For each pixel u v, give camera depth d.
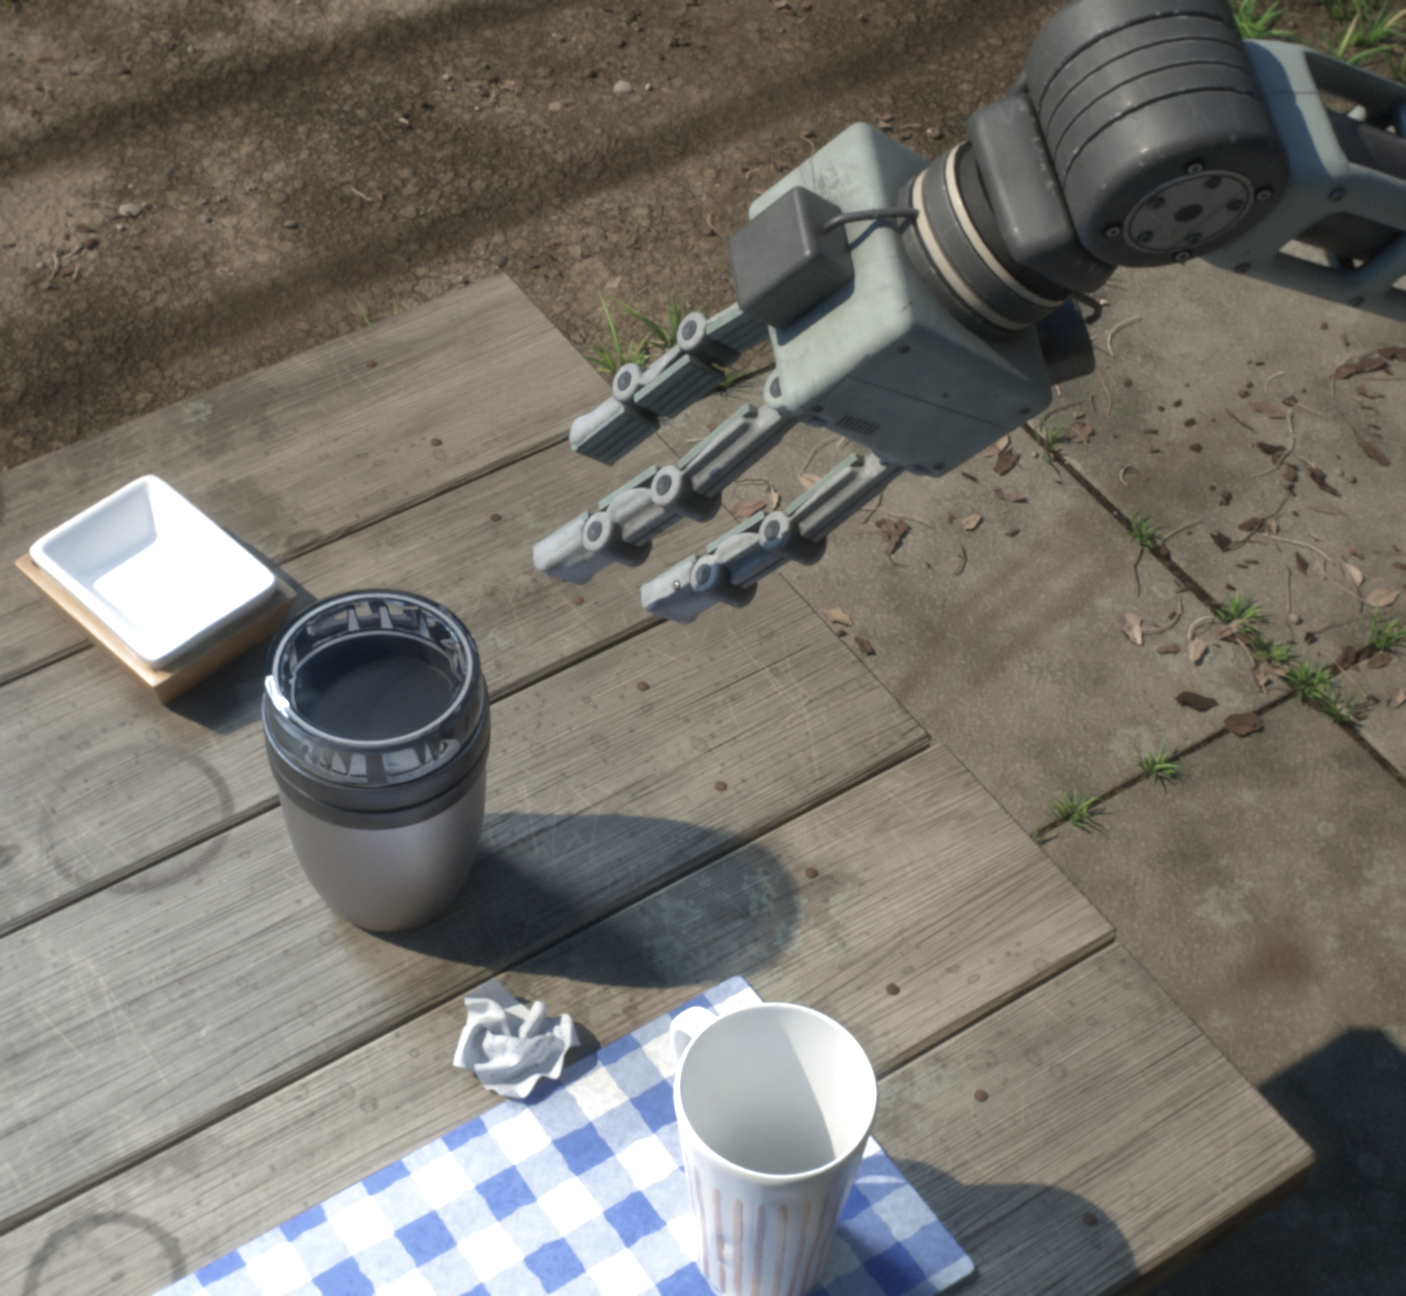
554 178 2.912
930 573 2.510
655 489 0.873
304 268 2.788
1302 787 2.347
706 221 2.861
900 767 1.346
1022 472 2.609
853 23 3.129
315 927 1.263
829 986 1.252
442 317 1.568
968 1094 1.214
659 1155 1.182
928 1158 1.190
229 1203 1.160
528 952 1.261
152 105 2.969
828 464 2.606
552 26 3.095
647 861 1.298
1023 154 0.809
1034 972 1.262
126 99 2.971
